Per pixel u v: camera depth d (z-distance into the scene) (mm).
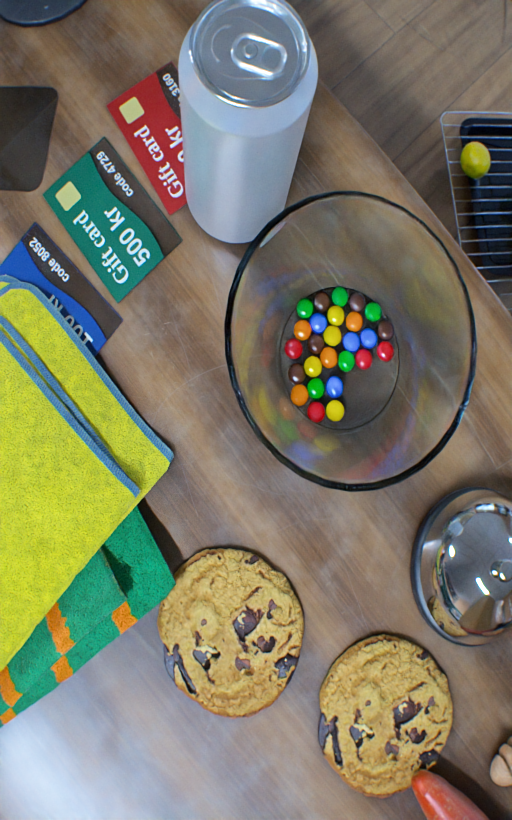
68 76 459
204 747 406
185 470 428
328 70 1462
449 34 1487
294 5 1482
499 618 379
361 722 400
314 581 421
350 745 399
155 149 452
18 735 403
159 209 447
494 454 434
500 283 1412
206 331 439
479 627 382
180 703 410
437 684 407
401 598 421
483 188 1437
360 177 455
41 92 457
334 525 426
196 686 402
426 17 1491
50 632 382
